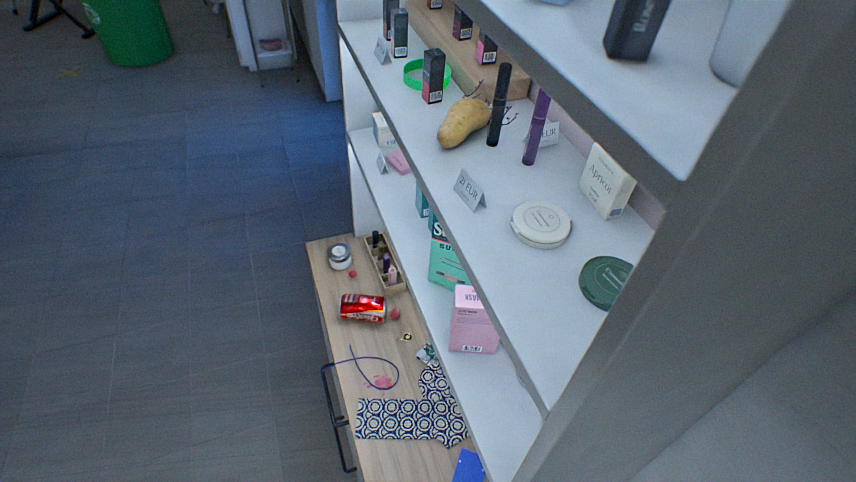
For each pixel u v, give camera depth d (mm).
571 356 458
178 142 3037
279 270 2347
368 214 1395
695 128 258
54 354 1980
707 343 364
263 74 3698
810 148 205
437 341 767
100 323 2091
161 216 2568
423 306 814
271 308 2189
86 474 1672
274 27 3543
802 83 170
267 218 2595
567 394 379
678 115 266
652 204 578
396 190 1021
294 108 3377
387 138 1112
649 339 310
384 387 1114
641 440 555
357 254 1399
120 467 1691
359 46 901
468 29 836
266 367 1985
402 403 1084
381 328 1226
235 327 2109
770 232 255
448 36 858
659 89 286
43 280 2238
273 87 3567
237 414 1839
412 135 704
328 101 3462
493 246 555
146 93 3427
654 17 290
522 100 789
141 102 3341
